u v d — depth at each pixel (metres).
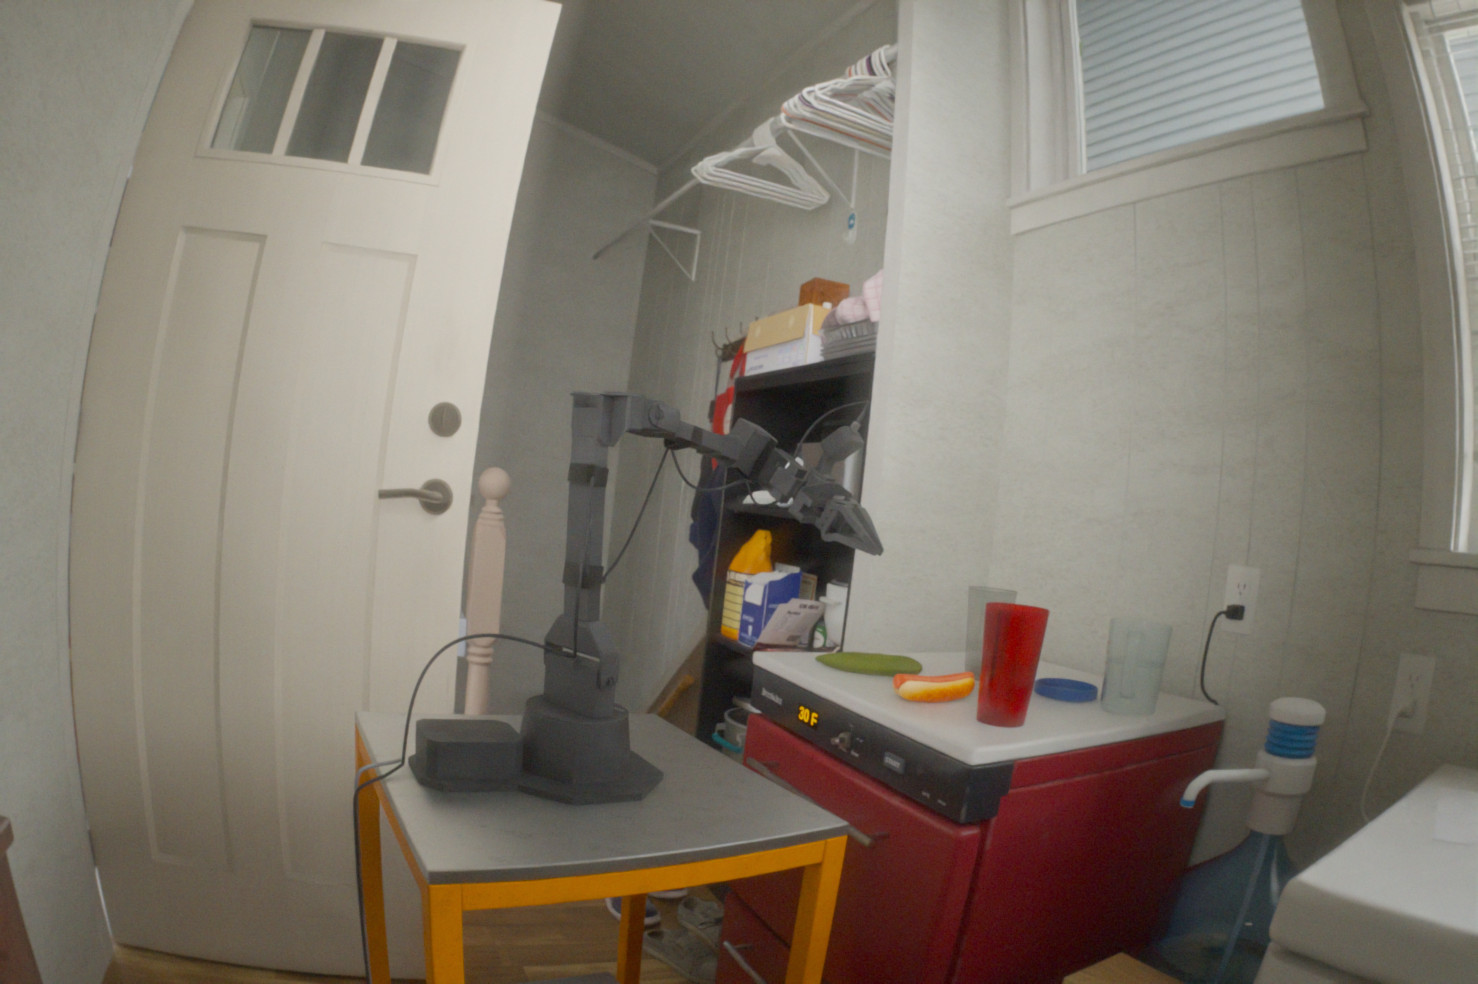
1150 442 1.381
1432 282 0.840
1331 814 0.917
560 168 4.076
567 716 0.891
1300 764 0.809
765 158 2.387
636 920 1.216
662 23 2.954
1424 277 0.853
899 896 0.920
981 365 1.727
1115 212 1.485
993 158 1.742
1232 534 1.195
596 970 1.610
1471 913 0.323
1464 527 0.814
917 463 1.656
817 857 0.846
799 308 2.044
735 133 3.374
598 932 1.794
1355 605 0.957
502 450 4.012
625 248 4.253
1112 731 0.965
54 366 0.943
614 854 0.716
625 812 0.828
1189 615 1.256
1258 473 1.157
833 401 2.392
